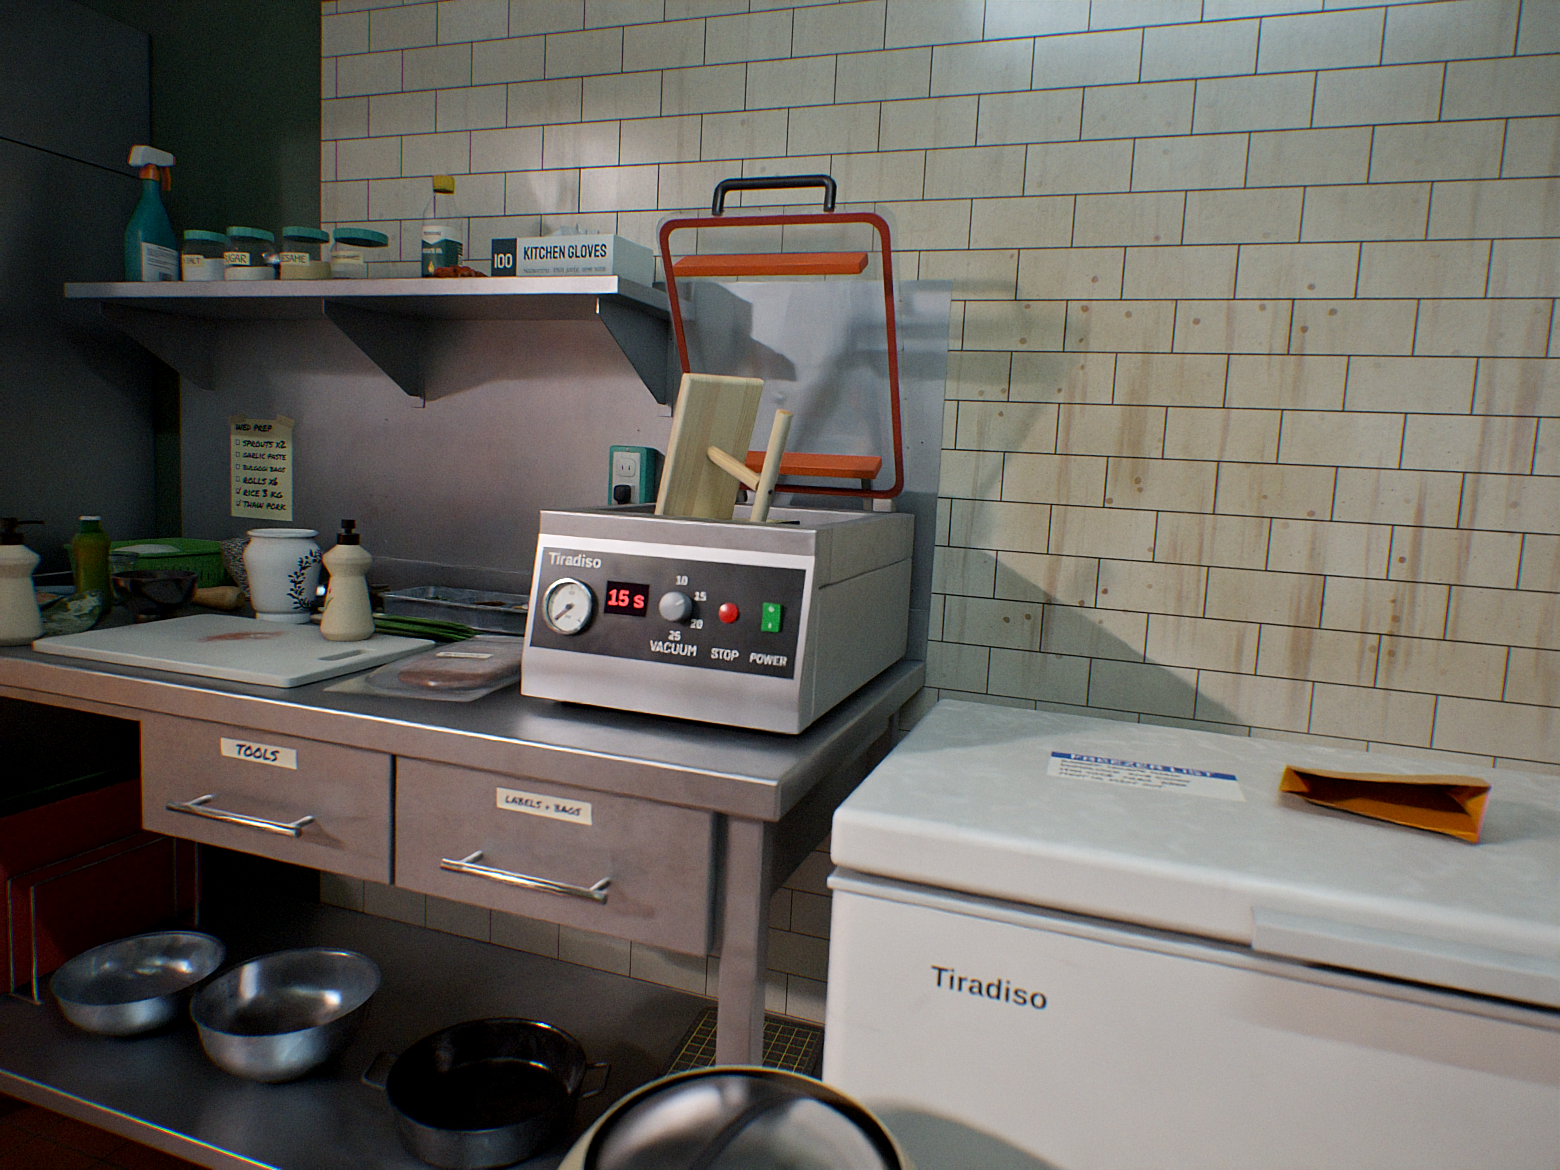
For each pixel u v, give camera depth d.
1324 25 1.380
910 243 1.593
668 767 1.025
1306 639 1.451
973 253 1.562
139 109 2.068
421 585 1.940
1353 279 1.394
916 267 1.593
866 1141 0.811
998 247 1.549
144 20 2.080
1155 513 1.505
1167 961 0.886
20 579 1.407
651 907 1.070
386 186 1.914
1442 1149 0.826
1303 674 1.456
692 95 1.694
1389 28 1.355
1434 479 1.382
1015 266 1.543
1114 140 1.481
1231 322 1.449
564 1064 1.522
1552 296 1.320
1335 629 1.438
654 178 1.730
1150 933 0.900
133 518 2.130
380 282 1.612
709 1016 1.717
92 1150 1.685
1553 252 1.315
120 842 1.844
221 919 1.977
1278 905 0.848
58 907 1.745
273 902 2.060
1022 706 1.595
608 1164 0.774
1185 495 1.489
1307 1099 0.857
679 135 1.708
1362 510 1.414
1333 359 1.410
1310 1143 0.859
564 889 1.054
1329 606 1.438
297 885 2.138
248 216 2.031
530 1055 1.555
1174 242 1.466
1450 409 1.369
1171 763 1.187
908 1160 0.814
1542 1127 0.800
